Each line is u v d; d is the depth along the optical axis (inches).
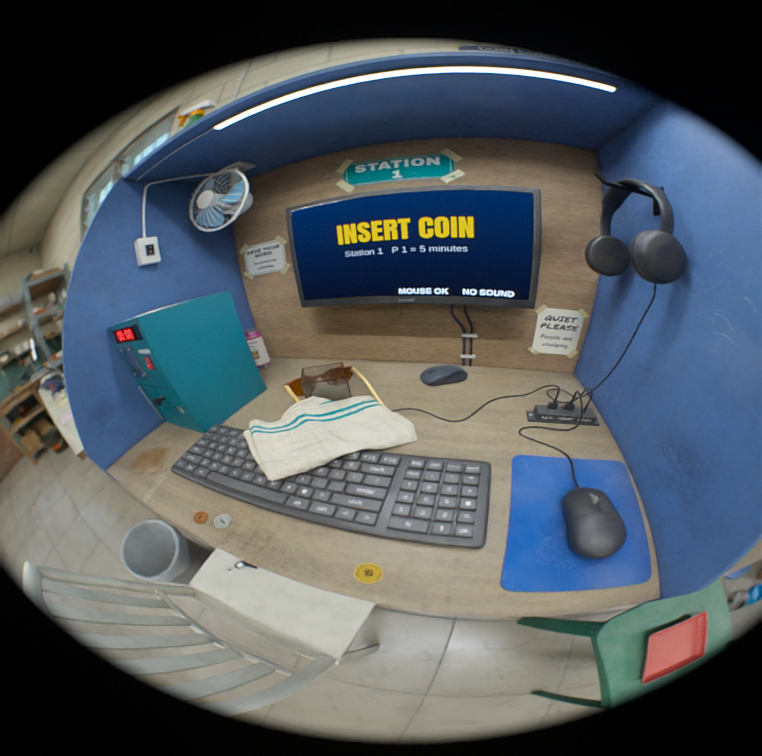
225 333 15.67
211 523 8.82
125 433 12.80
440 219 12.97
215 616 15.22
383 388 20.46
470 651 13.48
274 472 10.59
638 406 11.28
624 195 6.78
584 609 4.55
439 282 16.14
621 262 10.24
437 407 17.71
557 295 17.53
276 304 23.52
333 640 8.87
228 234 17.79
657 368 9.77
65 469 33.61
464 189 11.11
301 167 12.85
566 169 9.66
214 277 18.64
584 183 10.14
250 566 14.32
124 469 11.09
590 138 5.60
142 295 12.47
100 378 10.67
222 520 9.04
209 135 4.23
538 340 20.52
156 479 10.86
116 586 4.67
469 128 7.80
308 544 8.47
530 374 21.89
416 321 22.04
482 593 6.22
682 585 3.17
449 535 8.35
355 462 12.02
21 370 31.51
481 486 10.58
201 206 10.68
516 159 10.15
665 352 9.08
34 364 38.46
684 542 4.71
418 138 9.91
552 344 20.44
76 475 33.22
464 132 8.51
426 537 8.47
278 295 22.75
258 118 4.11
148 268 11.94
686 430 7.21
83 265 6.63
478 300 16.46
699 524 4.52
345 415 16.01
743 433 4.07
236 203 12.36
